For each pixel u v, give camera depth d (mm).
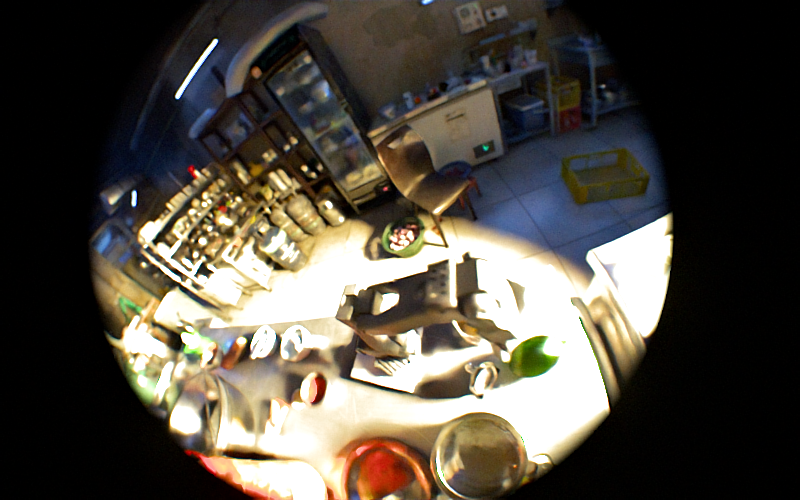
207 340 846
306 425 380
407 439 289
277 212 2624
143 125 2269
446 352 375
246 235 2501
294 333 571
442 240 1554
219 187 2785
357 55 1899
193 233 4110
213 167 2758
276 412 404
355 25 1684
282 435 378
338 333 534
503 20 1486
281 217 2636
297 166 2881
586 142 1503
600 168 1256
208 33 1578
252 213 2536
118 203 2726
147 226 1696
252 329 730
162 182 3110
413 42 1778
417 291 198
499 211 1569
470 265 165
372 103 2258
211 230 2389
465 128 1770
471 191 1898
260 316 2197
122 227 3469
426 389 342
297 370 505
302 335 569
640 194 923
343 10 1576
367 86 2127
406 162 1561
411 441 284
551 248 1146
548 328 304
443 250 1601
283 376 509
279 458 333
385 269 1772
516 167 1798
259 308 2320
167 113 2211
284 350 530
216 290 2342
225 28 1580
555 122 1784
